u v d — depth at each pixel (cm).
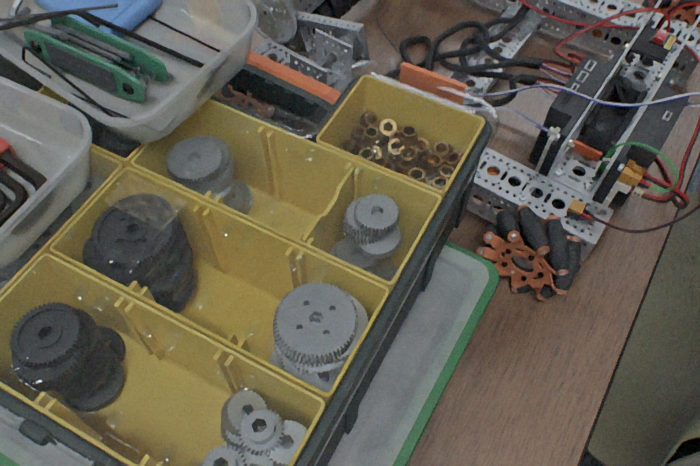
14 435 45.6
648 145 58.9
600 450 82.3
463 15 87.5
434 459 55.3
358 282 37.9
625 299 64.0
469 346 61.0
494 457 55.4
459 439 56.2
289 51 72.8
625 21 76.2
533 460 55.3
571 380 59.3
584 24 77.2
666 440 75.7
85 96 43.1
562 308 63.3
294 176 47.2
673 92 62.7
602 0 78.2
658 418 80.4
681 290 94.5
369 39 84.6
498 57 73.7
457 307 52.8
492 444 56.0
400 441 42.2
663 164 73.5
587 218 63.8
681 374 83.4
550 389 58.8
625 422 83.3
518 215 59.3
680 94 62.5
